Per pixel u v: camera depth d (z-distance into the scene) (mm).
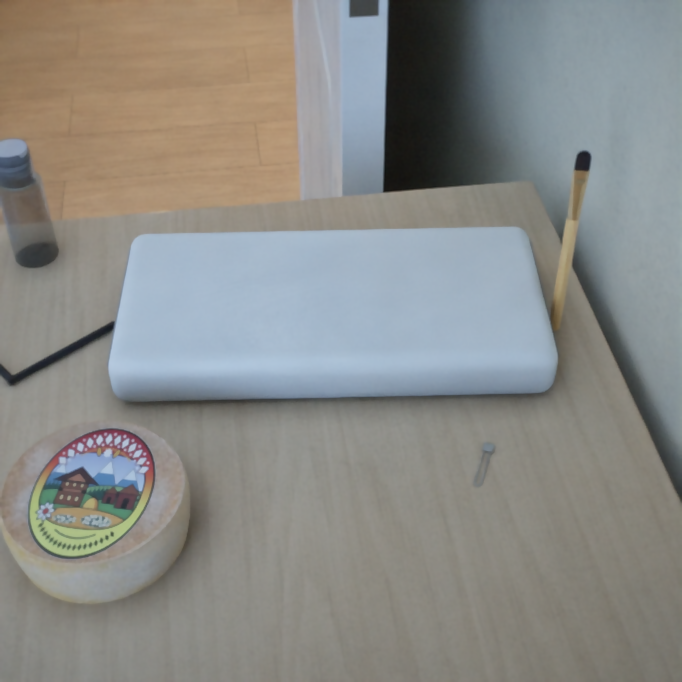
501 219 877
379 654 589
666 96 685
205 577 626
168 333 720
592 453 693
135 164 2472
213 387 712
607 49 779
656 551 637
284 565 632
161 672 582
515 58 1018
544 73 933
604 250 825
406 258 777
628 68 743
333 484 676
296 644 594
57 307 802
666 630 598
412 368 705
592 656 587
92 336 771
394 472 683
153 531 599
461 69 1246
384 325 725
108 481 625
